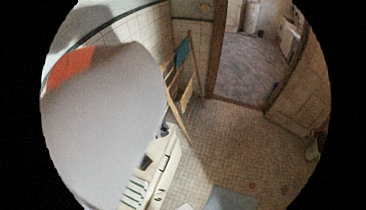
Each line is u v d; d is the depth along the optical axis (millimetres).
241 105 1802
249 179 1153
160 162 625
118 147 57
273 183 1058
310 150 1048
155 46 1056
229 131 1556
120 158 57
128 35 701
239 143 1445
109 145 52
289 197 833
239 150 1389
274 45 3270
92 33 442
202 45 1286
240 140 1469
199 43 1280
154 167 595
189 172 1262
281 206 788
